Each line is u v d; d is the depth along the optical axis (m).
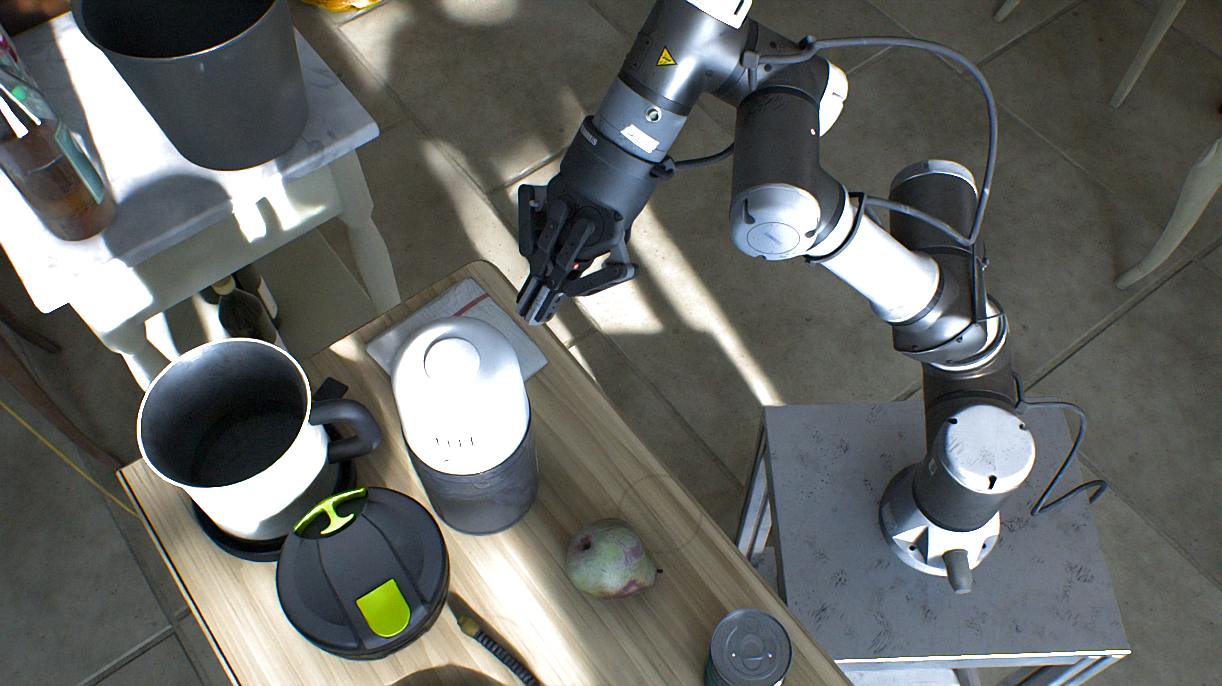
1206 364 2.006
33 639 1.765
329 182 1.337
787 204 0.723
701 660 0.963
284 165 1.241
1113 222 2.180
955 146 2.288
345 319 1.842
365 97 2.381
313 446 0.951
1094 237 2.161
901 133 2.309
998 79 2.387
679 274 2.126
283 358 0.945
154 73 1.073
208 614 0.990
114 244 1.185
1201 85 2.371
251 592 1.000
